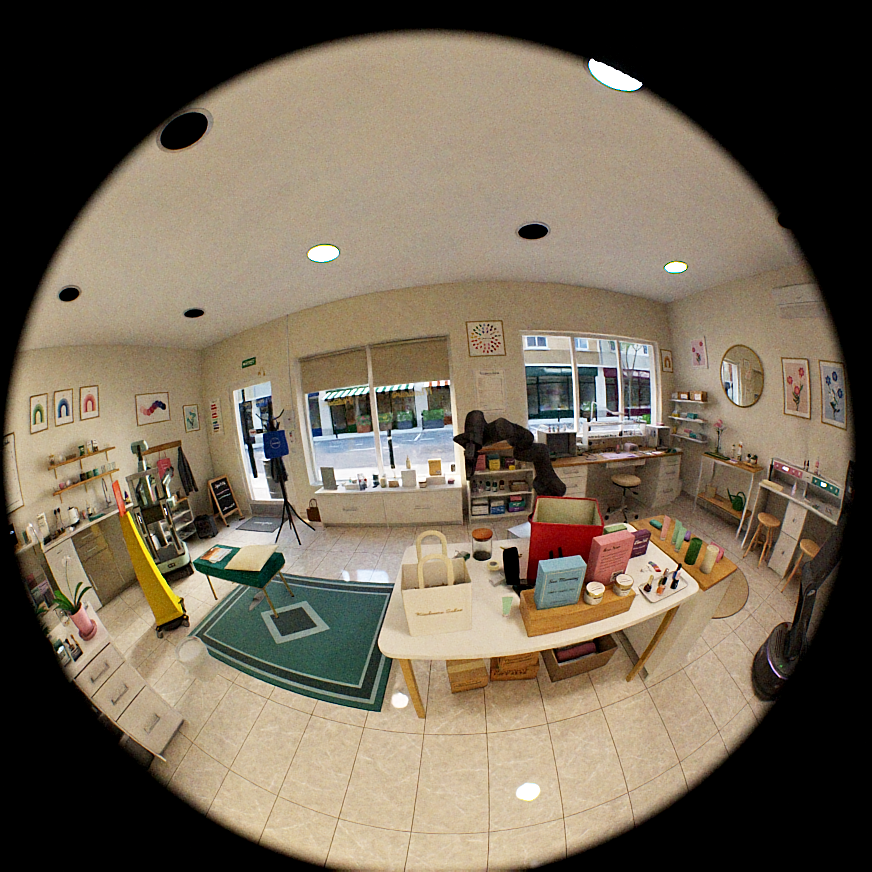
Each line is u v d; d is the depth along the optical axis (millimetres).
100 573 901
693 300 1832
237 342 3089
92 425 1198
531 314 2768
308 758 532
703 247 857
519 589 889
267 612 1607
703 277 1314
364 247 1792
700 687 417
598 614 635
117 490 946
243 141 316
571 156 623
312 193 961
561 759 472
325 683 1053
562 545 848
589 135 395
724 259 793
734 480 1645
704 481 2223
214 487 3162
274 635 1378
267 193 810
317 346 3042
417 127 553
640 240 1259
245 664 1050
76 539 677
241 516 3594
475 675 1016
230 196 680
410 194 1158
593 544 709
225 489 3389
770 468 929
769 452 1050
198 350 3089
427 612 709
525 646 629
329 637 1439
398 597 936
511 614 781
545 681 980
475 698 964
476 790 409
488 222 1514
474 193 1156
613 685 786
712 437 2048
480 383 2994
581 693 823
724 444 1826
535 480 1622
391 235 1663
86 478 1089
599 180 752
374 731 771
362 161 778
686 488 2609
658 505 2595
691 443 2489
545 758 508
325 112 337
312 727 735
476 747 659
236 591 1796
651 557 863
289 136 426
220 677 871
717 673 404
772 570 652
